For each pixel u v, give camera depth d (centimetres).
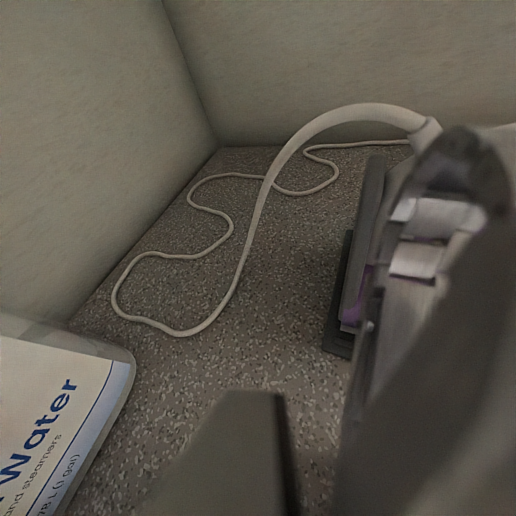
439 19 21.2
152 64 29.3
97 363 15.5
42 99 20.7
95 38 23.3
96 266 28.0
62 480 13.8
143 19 27.2
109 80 25.2
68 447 13.9
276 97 32.8
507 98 23.6
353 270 11.8
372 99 28.4
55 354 13.0
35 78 20.0
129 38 26.2
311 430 14.0
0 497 11.1
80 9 21.8
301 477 12.8
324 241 22.6
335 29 24.5
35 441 12.2
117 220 29.2
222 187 33.7
